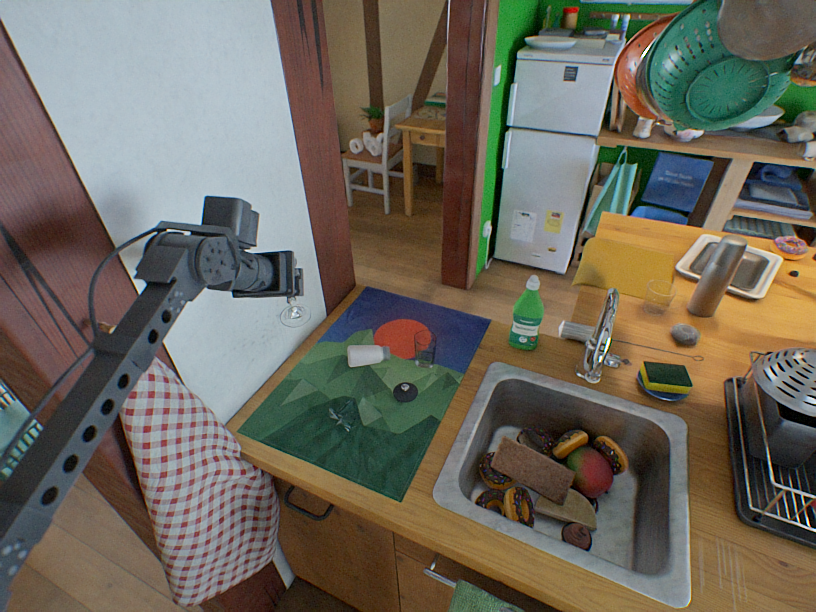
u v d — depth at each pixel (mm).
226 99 819
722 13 605
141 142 695
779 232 2468
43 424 833
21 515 347
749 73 807
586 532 959
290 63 944
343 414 1056
